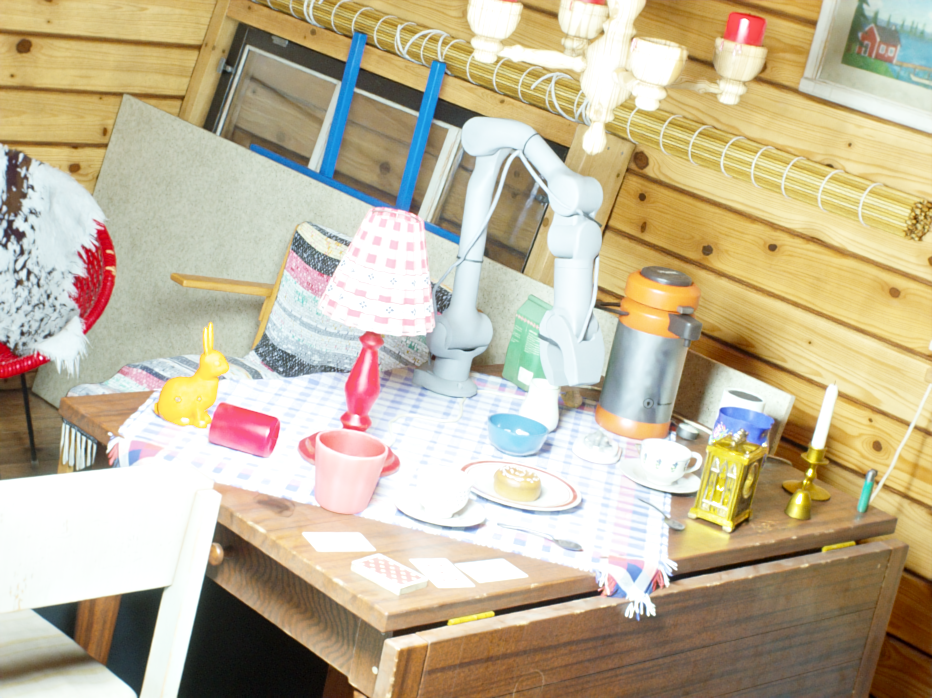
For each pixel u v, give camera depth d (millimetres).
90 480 2526
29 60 4948
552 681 2764
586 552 2877
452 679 2611
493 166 3396
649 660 2910
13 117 4972
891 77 3882
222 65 5202
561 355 3301
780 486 3364
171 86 5260
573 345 3237
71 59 5027
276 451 3019
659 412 3439
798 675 3215
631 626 2850
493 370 3680
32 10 4907
